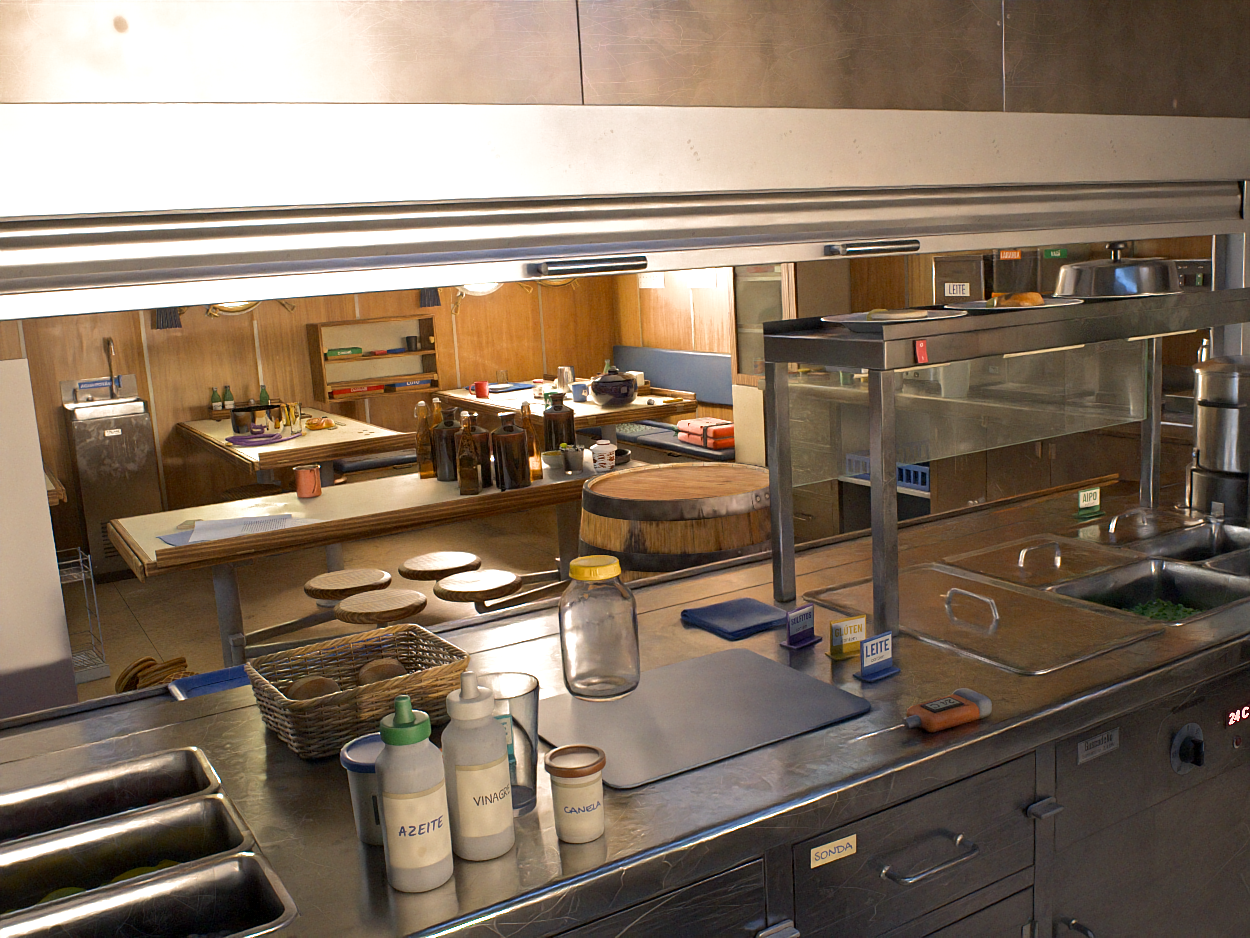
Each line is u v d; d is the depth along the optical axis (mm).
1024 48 2368
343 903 1171
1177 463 3705
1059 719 1560
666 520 3023
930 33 2234
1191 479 2565
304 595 5624
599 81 1888
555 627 2008
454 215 1810
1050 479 4154
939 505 4643
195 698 1765
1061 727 1564
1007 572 2172
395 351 6907
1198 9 2640
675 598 2133
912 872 1487
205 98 1587
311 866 1248
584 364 7731
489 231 1833
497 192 1729
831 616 1982
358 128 1612
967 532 2474
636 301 7528
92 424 5908
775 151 1976
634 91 1923
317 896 1186
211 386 6534
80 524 6229
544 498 3877
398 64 1716
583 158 1794
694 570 2587
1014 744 1519
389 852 1181
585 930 1237
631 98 1922
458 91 1769
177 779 1569
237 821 1354
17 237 1504
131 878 1235
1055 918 1663
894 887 1473
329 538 3522
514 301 7417
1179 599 2149
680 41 1956
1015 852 1587
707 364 6859
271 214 1671
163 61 1553
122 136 1460
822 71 2112
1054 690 1603
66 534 6239
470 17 1763
